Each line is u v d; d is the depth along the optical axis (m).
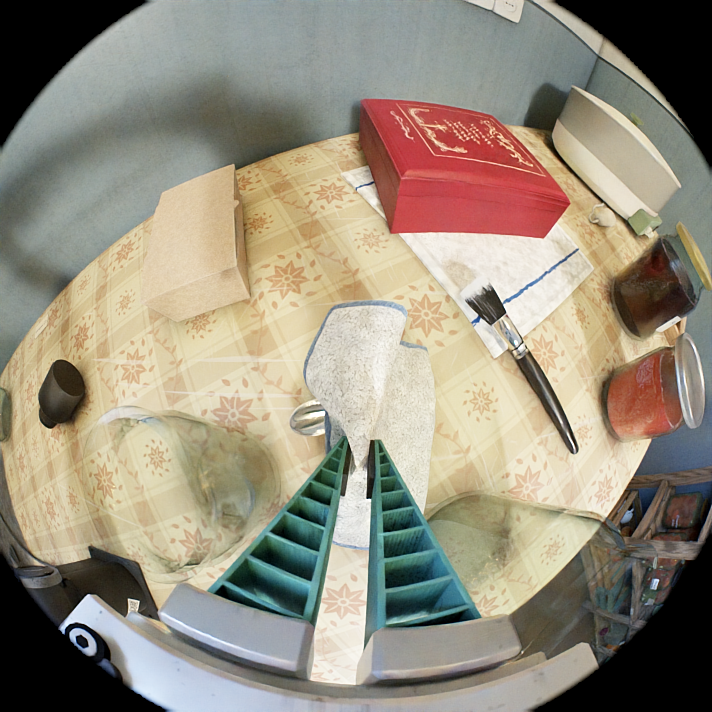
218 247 0.189
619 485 0.173
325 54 0.203
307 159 0.310
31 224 0.141
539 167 0.210
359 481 0.115
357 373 0.123
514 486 0.185
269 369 0.217
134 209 0.273
